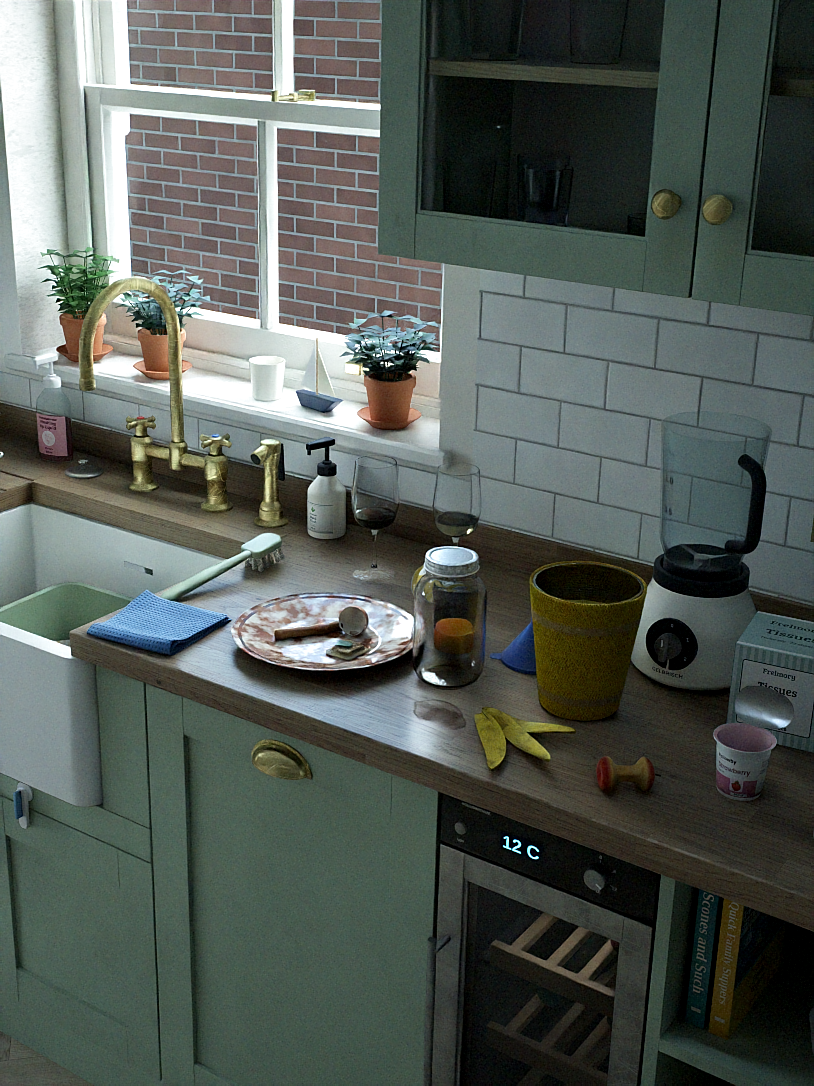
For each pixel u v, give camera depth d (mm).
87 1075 2514
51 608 2549
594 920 1715
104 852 2225
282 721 1889
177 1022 2240
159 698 2049
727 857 1580
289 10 2571
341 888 1959
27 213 2845
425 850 1839
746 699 1740
